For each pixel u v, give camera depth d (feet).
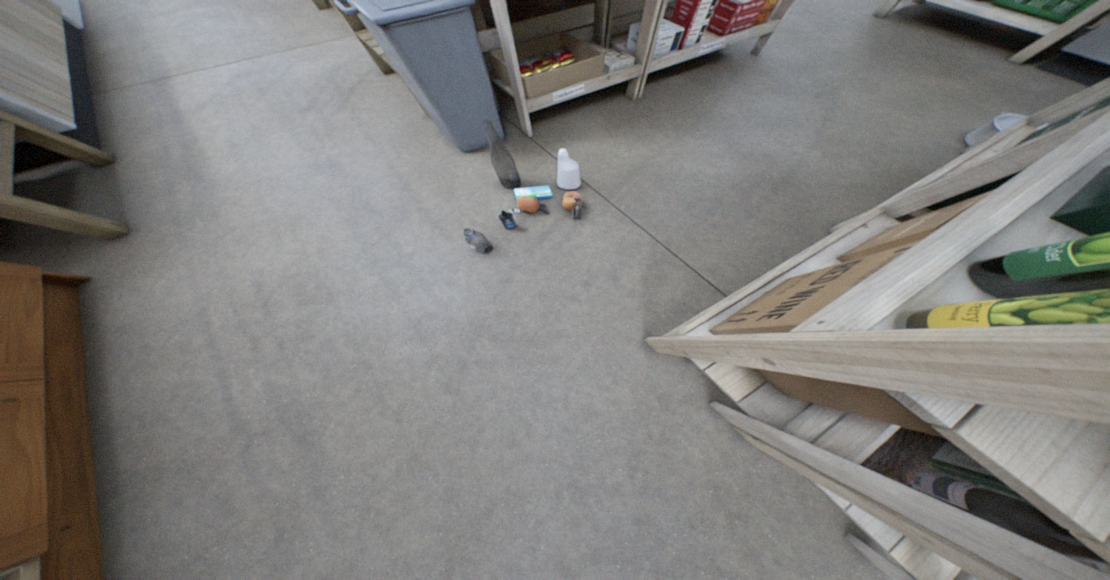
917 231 1.788
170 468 2.049
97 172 3.432
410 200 3.233
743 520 1.918
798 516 1.928
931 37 5.003
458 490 1.992
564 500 1.967
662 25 3.534
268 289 2.711
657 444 2.123
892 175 3.428
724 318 2.064
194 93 4.190
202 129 3.809
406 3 2.083
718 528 1.898
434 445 2.118
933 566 1.540
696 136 3.756
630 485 2.006
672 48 3.706
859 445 1.330
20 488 1.692
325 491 1.988
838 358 0.694
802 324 0.866
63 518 1.817
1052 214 0.935
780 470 2.049
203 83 4.311
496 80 3.484
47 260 2.857
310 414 2.213
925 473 1.453
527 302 2.653
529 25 3.306
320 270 2.808
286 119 3.910
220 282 2.745
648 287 2.727
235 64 4.560
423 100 2.991
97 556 1.816
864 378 0.672
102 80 4.344
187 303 2.643
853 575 1.793
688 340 1.514
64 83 3.678
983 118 3.942
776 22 4.166
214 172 3.435
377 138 3.729
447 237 2.995
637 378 2.341
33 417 1.905
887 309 0.742
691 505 1.955
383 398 2.267
